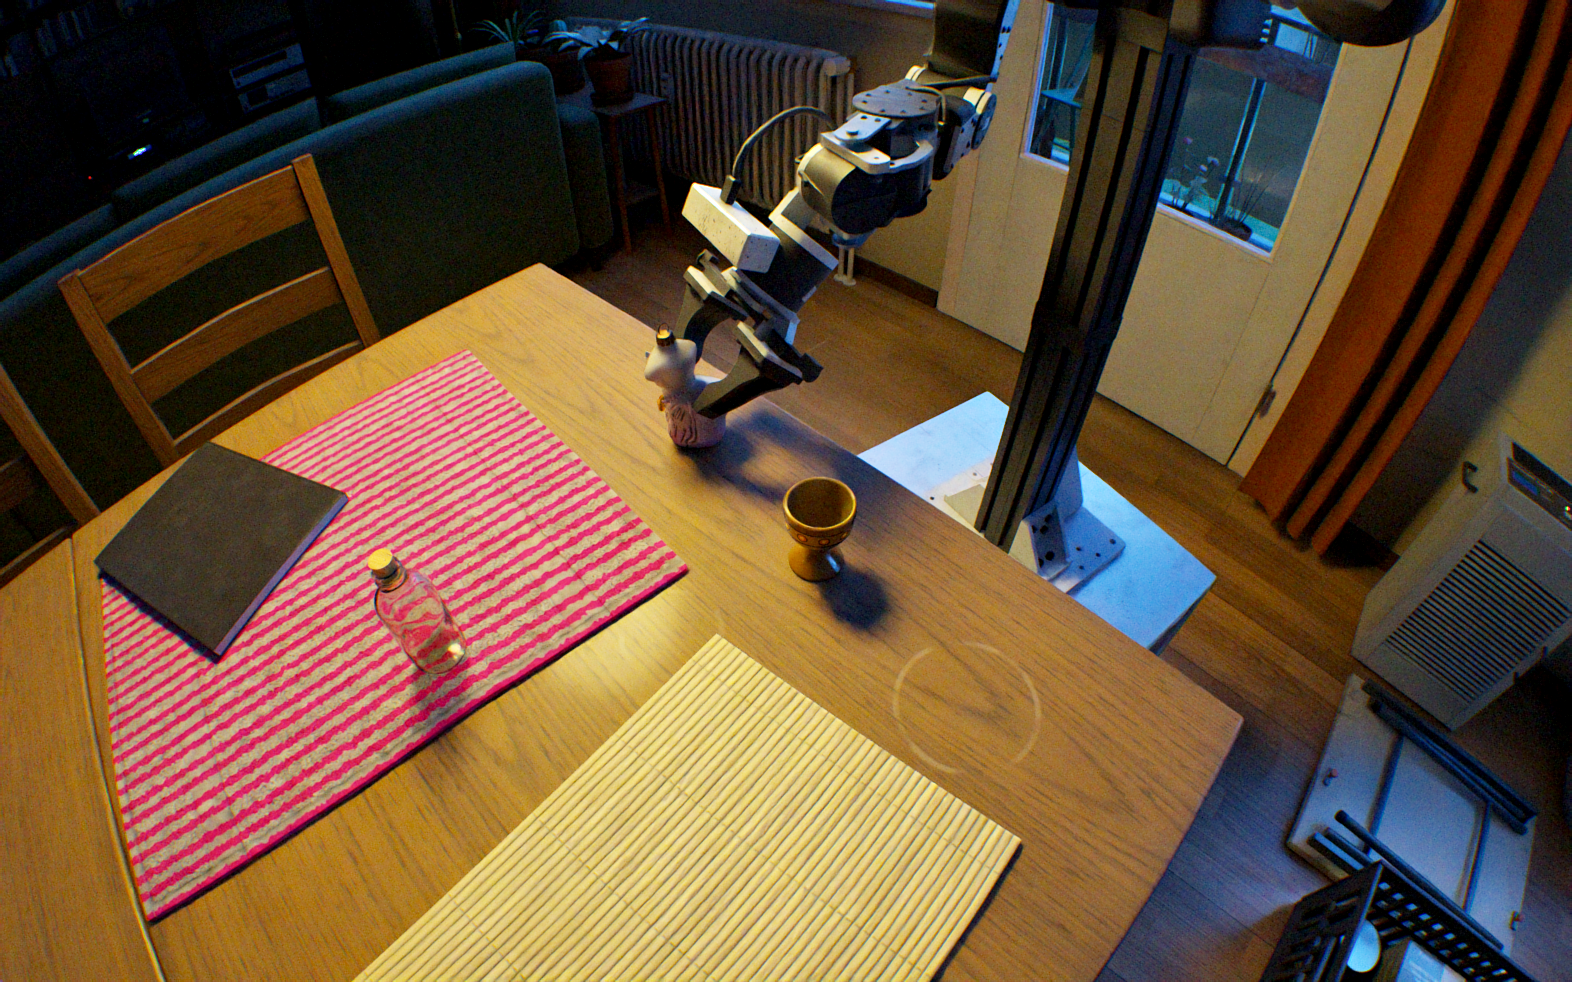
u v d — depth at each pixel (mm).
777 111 1932
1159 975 863
